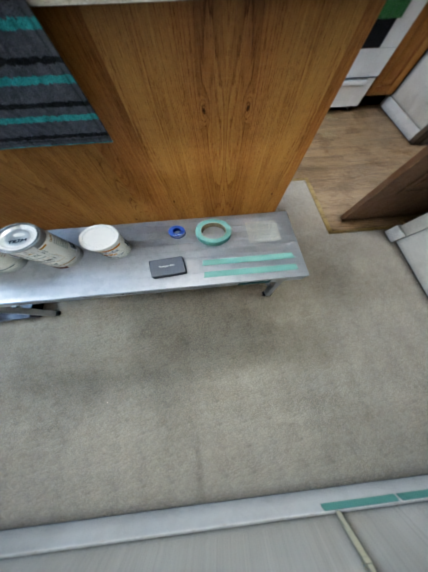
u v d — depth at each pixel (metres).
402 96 1.395
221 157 0.452
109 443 0.737
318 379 0.817
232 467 0.709
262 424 0.758
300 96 0.338
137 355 0.855
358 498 0.637
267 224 0.530
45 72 0.226
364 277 0.993
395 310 0.928
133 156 0.426
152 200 0.588
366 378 0.818
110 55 0.264
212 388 0.805
